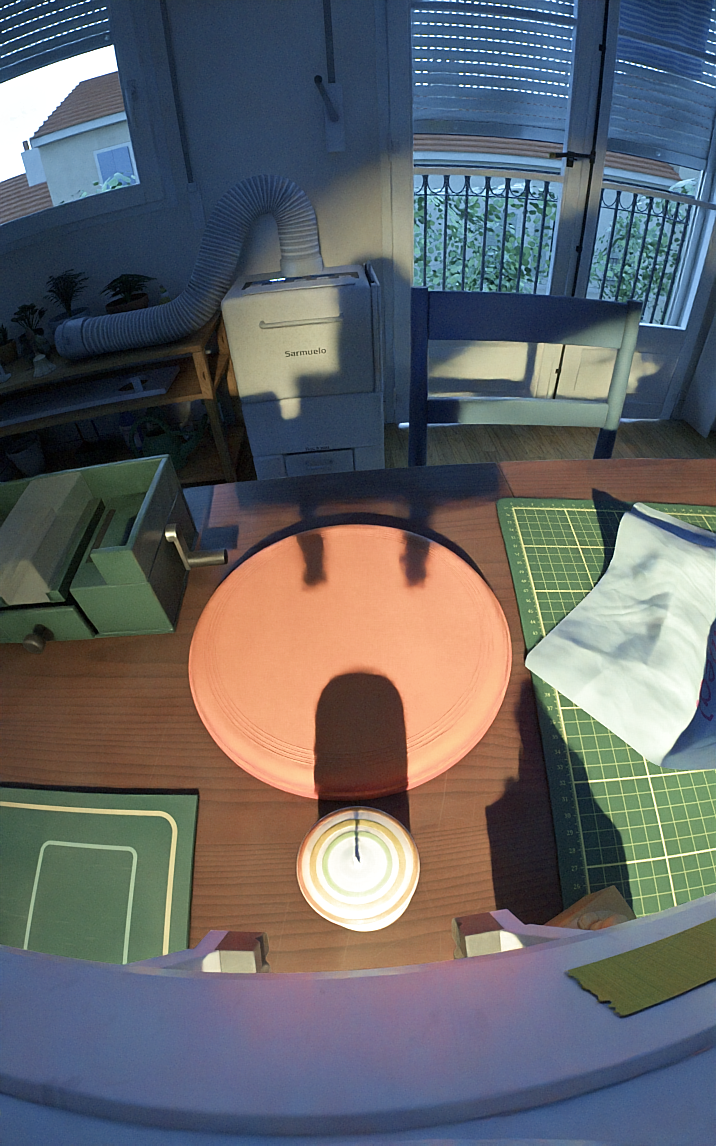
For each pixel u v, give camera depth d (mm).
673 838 222
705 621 298
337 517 424
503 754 271
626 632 310
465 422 757
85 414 1394
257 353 1264
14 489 351
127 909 210
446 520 416
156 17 809
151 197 1201
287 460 1545
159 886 220
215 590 371
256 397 1366
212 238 1134
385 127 1146
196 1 794
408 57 958
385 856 170
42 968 53
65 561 318
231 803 257
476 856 231
